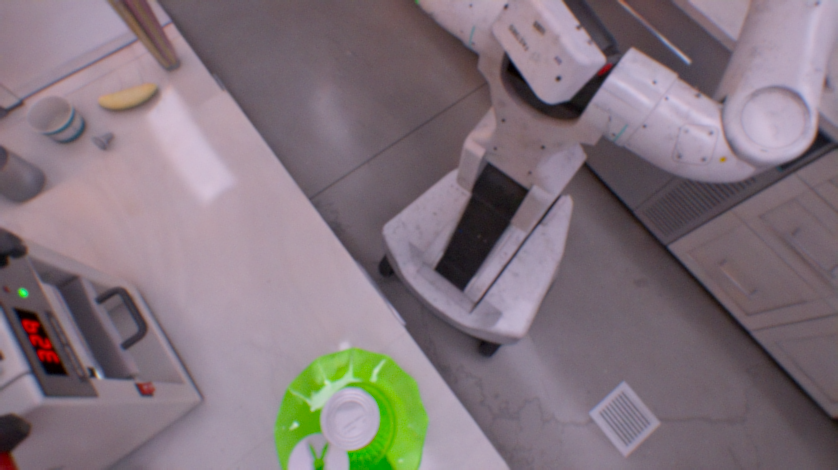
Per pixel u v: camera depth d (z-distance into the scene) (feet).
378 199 6.400
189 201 3.113
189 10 7.360
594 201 6.481
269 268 2.980
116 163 3.188
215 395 2.724
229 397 2.723
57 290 2.112
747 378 5.759
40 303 1.796
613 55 1.732
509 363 5.739
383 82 7.023
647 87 1.794
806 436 5.560
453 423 2.711
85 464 2.217
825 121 3.495
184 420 2.676
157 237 3.026
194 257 2.989
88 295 2.225
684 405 5.636
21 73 3.779
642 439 5.492
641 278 6.138
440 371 5.685
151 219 3.065
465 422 2.714
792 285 4.695
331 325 2.874
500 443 5.441
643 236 6.332
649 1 4.165
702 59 4.077
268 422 2.685
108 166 3.179
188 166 3.196
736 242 4.990
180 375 2.633
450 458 2.650
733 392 5.701
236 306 2.895
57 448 1.841
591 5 4.703
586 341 5.852
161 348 2.675
